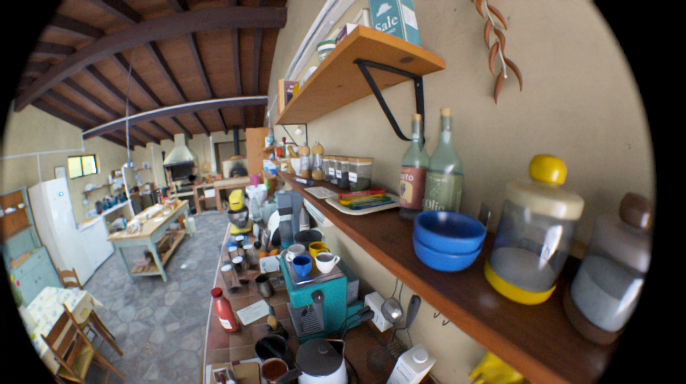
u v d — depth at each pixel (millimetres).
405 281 190
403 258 210
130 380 498
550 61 92
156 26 888
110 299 1233
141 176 4197
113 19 522
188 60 1863
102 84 1178
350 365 480
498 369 151
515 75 153
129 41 811
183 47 1577
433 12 234
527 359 50
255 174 2897
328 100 576
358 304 618
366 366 474
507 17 117
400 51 231
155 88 2110
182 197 4849
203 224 4079
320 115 864
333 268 604
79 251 1254
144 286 1713
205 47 1754
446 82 276
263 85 3178
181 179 4723
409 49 228
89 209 2002
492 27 149
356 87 438
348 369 469
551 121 124
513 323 84
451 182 220
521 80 140
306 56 909
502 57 160
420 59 248
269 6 1287
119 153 3216
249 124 5027
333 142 806
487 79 200
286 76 1242
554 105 112
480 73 207
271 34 1890
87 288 1161
